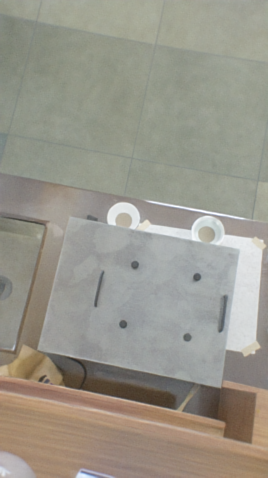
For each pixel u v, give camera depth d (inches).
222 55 99.95
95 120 96.71
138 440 20.66
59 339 45.79
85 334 45.82
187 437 20.39
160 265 47.37
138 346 45.56
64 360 51.34
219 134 95.98
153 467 20.43
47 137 95.85
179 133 96.05
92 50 100.26
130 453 20.54
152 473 20.38
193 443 20.63
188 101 97.65
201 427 31.95
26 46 100.41
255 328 52.05
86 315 46.31
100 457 20.51
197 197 92.95
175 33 101.13
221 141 95.64
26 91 98.12
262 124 96.44
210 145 95.45
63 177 93.91
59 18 101.89
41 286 53.16
